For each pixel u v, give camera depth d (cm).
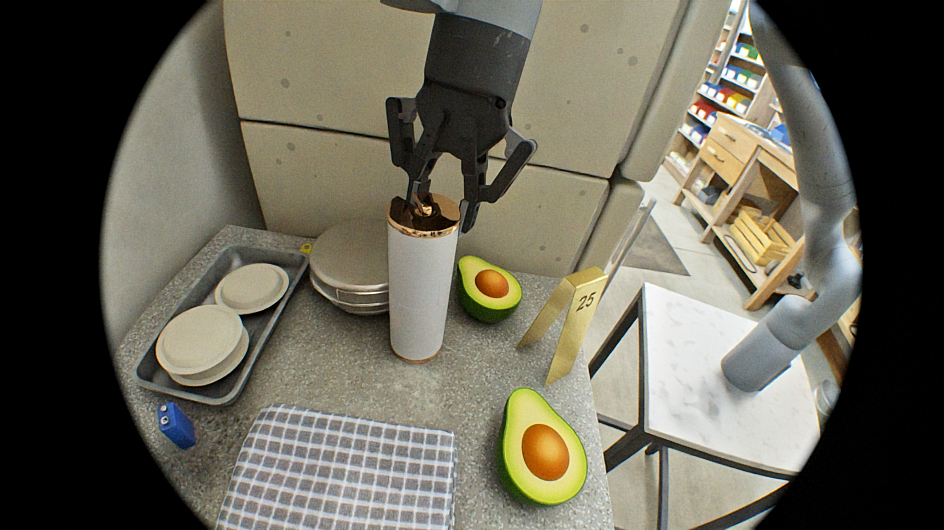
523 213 50.2
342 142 44.5
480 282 42.4
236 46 36.2
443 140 27.3
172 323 32.0
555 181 46.4
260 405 31.5
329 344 38.4
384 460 24.1
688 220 285.7
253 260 44.9
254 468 21.8
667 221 276.2
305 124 43.0
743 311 200.9
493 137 25.9
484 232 53.0
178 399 29.7
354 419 25.5
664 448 112.3
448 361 39.4
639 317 76.6
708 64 38.1
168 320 33.0
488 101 24.7
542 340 44.1
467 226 30.3
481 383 37.9
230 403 30.2
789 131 34.5
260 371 34.2
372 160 46.0
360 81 39.1
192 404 29.8
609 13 32.7
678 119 39.5
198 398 27.8
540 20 33.8
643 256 227.9
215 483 25.1
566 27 34.1
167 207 40.8
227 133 50.2
